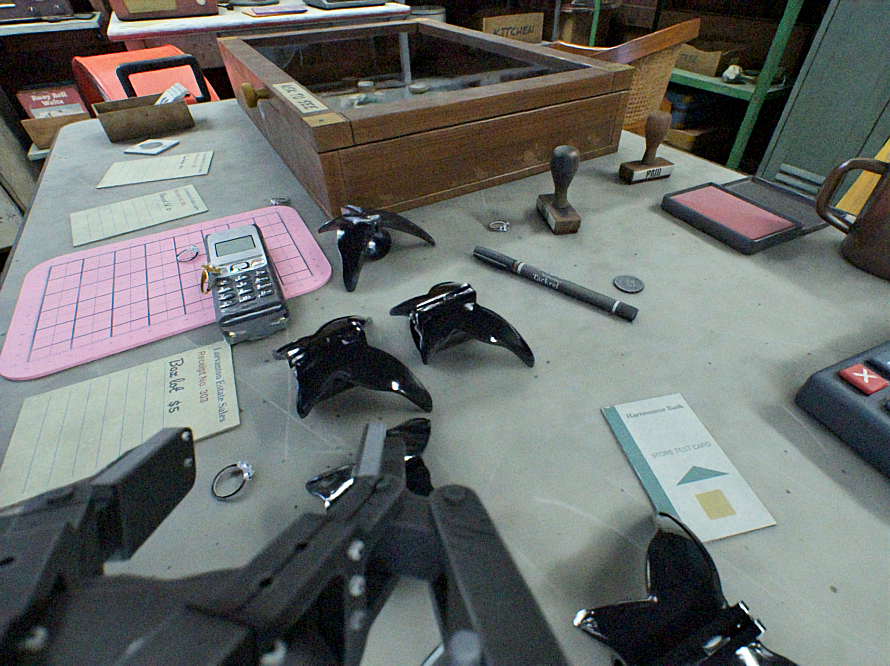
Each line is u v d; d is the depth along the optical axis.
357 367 0.263
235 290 0.331
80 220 0.474
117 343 0.325
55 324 0.342
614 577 0.204
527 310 0.351
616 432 0.261
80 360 0.312
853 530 0.218
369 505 0.101
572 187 0.521
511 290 0.371
